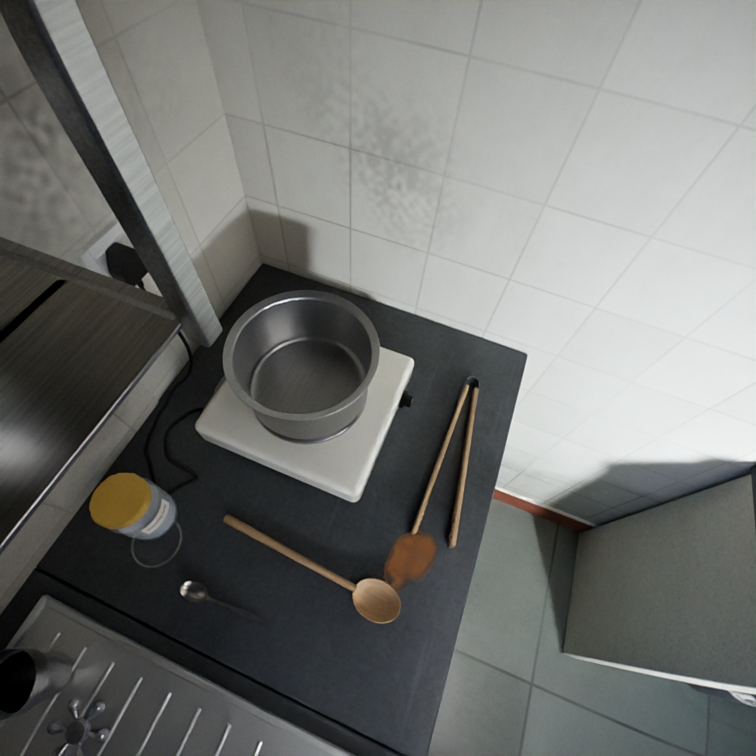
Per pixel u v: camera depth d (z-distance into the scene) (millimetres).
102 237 505
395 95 526
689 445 879
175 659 545
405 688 544
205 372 769
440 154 568
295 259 871
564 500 1359
